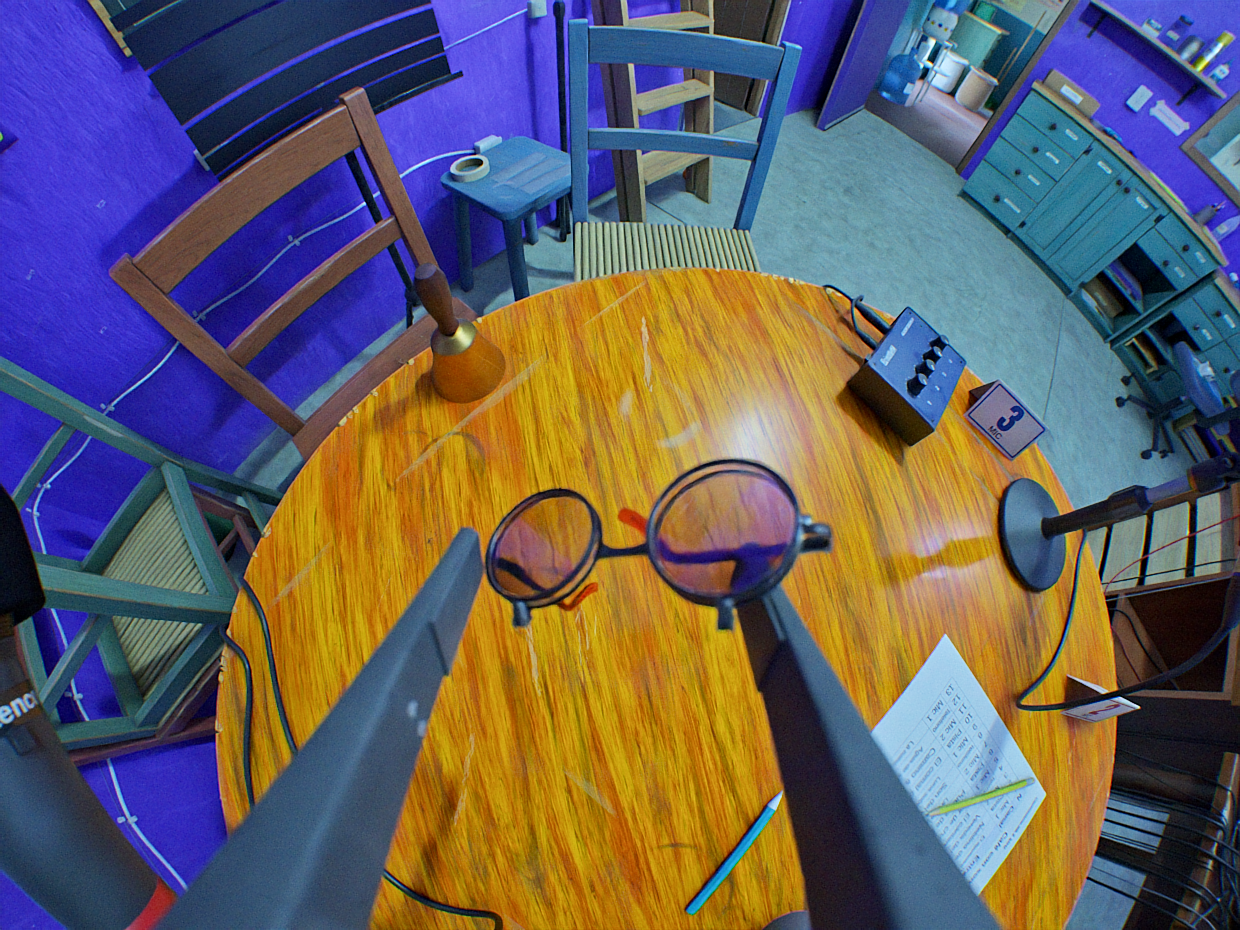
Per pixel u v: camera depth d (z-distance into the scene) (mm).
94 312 489
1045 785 251
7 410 400
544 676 301
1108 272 1284
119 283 297
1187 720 358
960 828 247
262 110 395
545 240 1427
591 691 299
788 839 258
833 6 1254
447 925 225
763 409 377
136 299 327
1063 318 1530
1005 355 1378
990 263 1594
